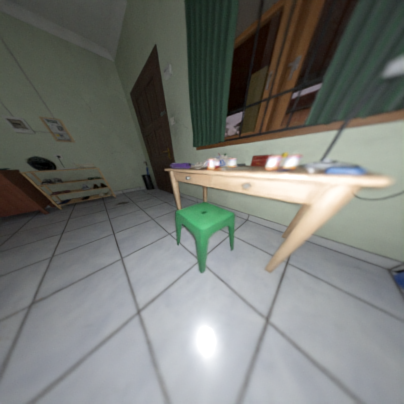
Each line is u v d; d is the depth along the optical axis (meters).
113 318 0.451
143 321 0.439
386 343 0.363
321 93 0.450
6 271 0.681
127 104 1.839
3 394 0.309
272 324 0.416
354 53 0.375
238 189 0.507
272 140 0.695
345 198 0.278
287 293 0.507
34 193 1.440
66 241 0.929
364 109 0.401
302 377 0.313
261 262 0.664
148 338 0.396
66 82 1.385
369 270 0.591
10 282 0.614
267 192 0.420
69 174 1.738
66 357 0.364
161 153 1.771
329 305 0.461
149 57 1.080
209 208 0.635
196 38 0.671
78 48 1.342
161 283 0.574
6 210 1.243
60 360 0.359
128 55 1.293
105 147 1.884
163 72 1.017
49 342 0.397
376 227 0.555
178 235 0.735
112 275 0.626
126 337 0.400
